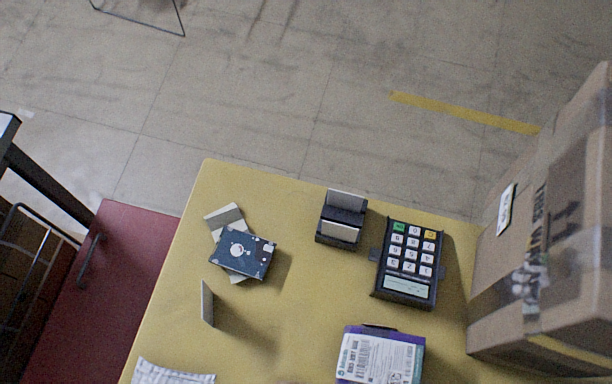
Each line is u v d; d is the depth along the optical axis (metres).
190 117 1.850
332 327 0.851
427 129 1.831
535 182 0.662
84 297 1.070
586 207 0.513
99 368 1.017
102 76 1.915
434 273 0.850
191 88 1.896
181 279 0.881
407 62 1.939
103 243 1.114
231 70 1.925
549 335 0.554
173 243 0.905
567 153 0.586
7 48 1.963
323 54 1.952
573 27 2.000
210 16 2.020
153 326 0.851
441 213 1.712
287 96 1.883
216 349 0.838
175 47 1.965
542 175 0.644
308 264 0.891
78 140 1.815
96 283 1.081
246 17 2.019
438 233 0.900
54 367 1.018
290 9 2.033
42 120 1.845
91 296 1.071
